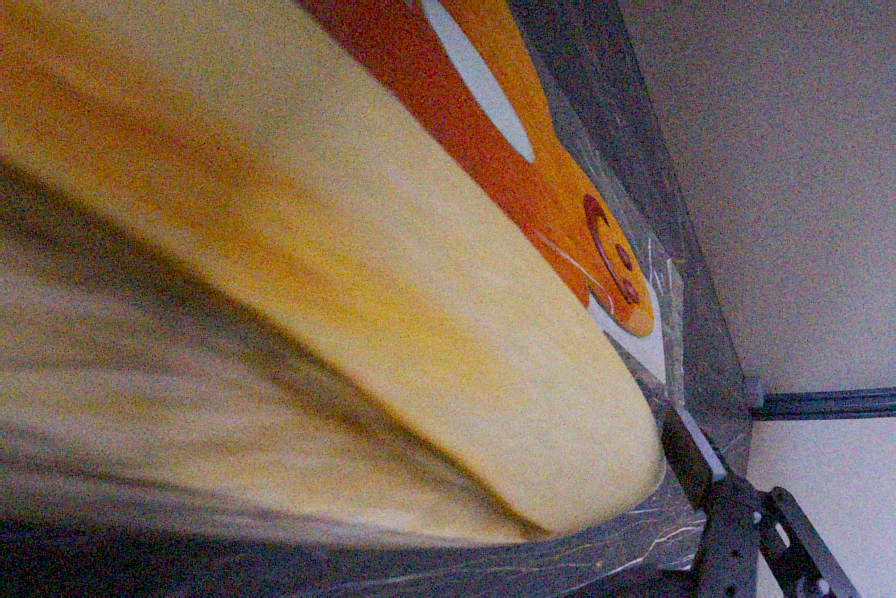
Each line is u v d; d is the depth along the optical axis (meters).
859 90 0.214
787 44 0.206
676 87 0.221
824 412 0.457
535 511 0.054
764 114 0.222
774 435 0.477
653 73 0.220
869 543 0.395
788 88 0.214
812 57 0.207
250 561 0.086
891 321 0.326
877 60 0.208
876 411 0.442
